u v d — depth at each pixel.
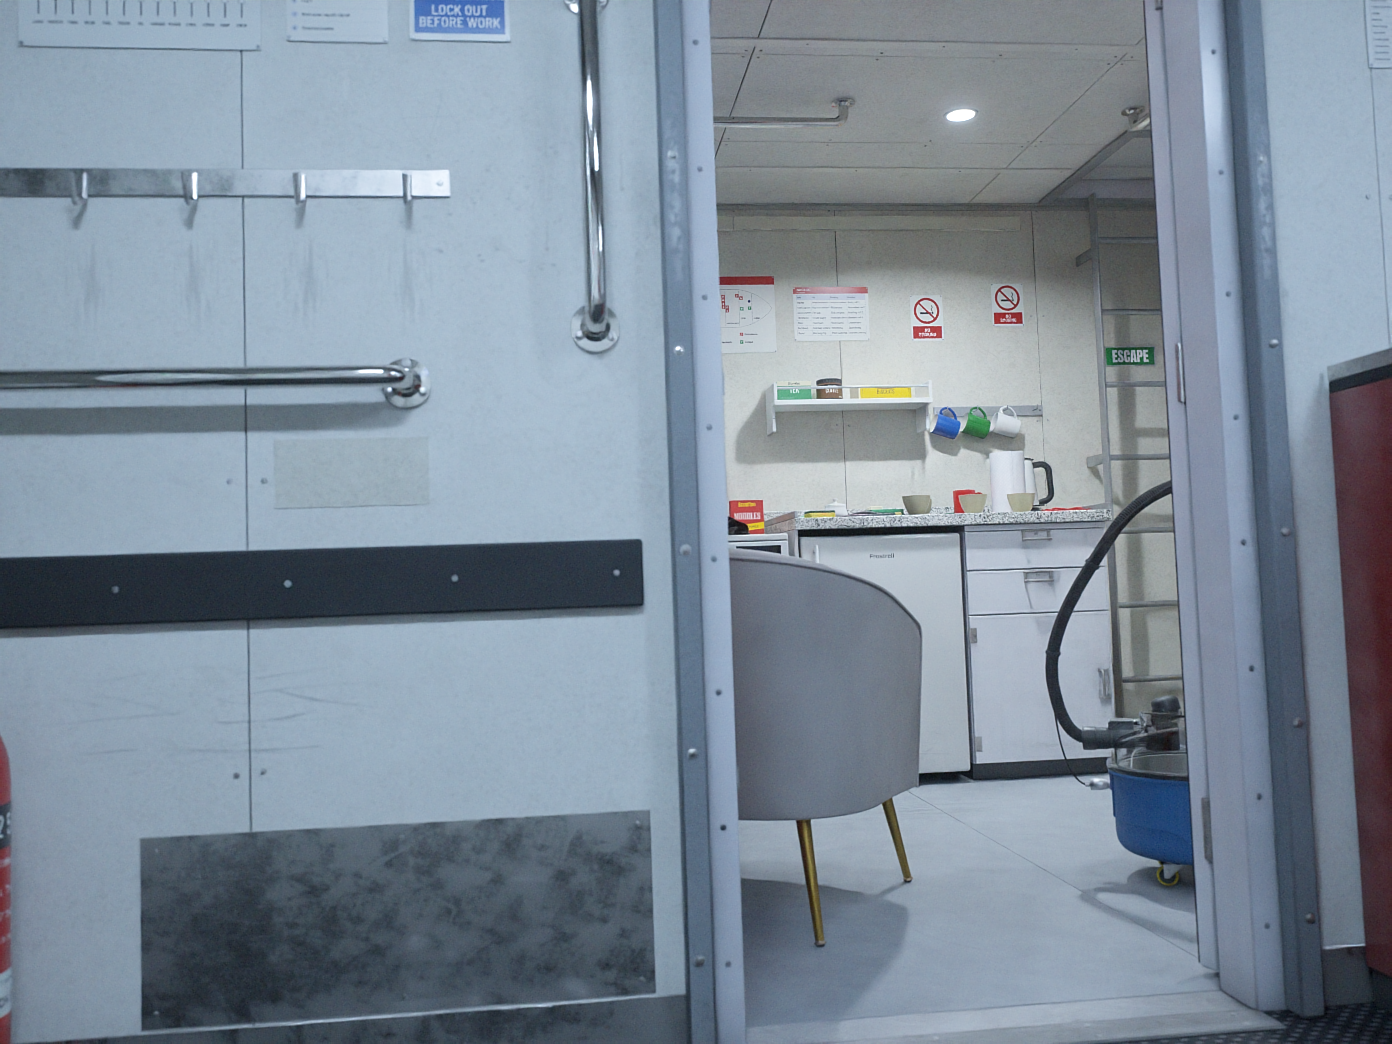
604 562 1.812
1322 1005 1.868
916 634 2.664
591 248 1.775
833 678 2.338
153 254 1.784
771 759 2.325
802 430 4.713
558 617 1.818
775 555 2.296
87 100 1.787
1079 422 4.845
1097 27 3.307
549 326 1.844
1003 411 4.803
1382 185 2.018
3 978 1.567
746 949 2.316
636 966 1.797
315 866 1.753
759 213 4.748
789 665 2.306
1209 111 1.983
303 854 1.753
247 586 1.751
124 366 1.769
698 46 1.891
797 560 2.303
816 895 2.333
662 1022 1.793
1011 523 4.167
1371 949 1.903
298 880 1.749
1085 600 4.183
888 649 2.478
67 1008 1.706
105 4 1.794
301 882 1.750
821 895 2.696
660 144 1.837
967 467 4.780
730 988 1.806
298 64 1.826
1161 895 2.601
